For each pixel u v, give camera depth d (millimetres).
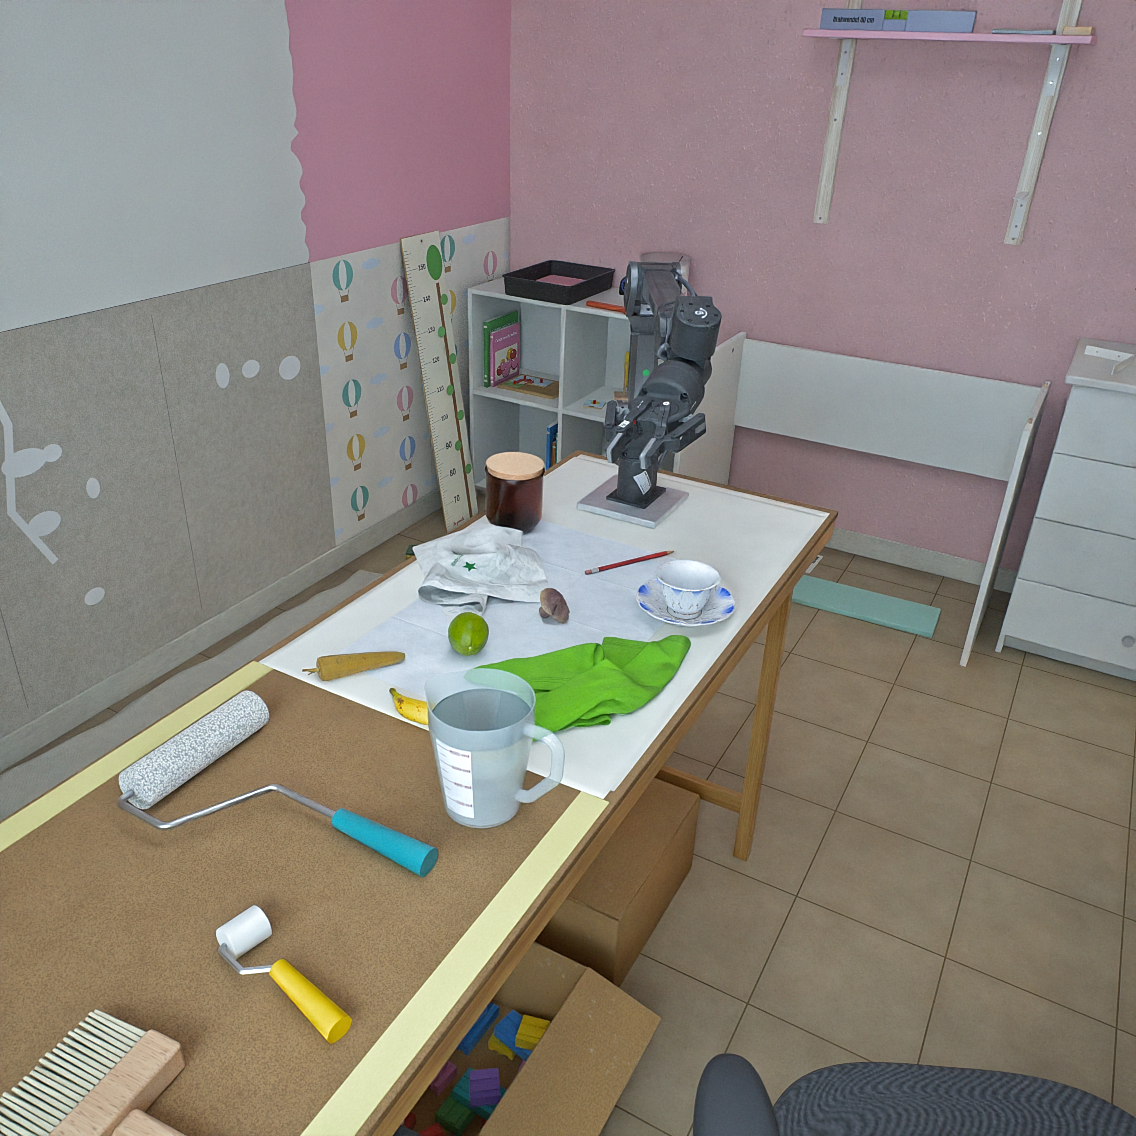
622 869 1833
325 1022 840
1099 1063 1750
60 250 2117
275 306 2697
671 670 1337
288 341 2774
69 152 2080
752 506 1851
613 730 1237
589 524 1758
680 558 1655
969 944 1968
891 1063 1171
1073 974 1915
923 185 2893
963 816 2294
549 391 3555
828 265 3114
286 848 1042
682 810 1978
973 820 2283
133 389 2366
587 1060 1512
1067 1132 1094
